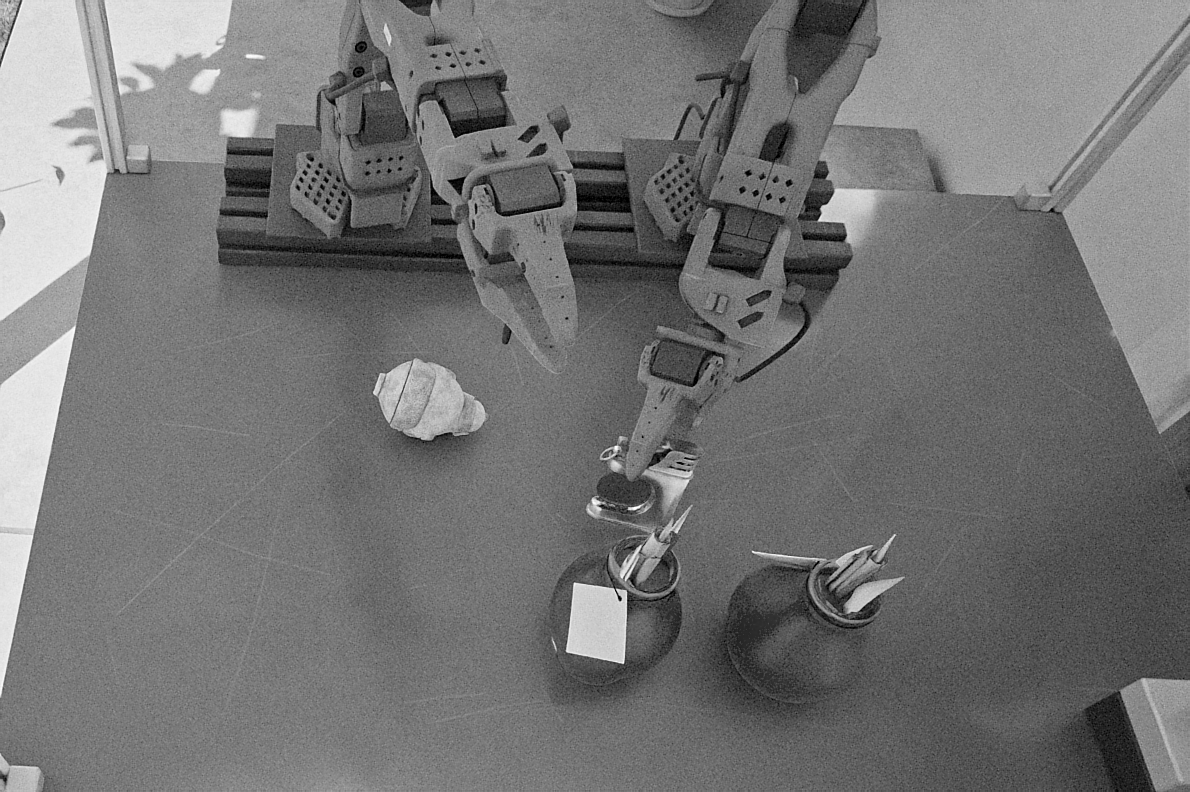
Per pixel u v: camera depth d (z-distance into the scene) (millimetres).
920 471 780
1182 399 1199
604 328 847
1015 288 871
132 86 2341
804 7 606
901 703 689
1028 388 819
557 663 702
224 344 837
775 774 665
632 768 666
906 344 841
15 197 2165
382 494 768
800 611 621
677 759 670
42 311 2012
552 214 474
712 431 797
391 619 718
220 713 684
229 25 2451
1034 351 838
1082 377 825
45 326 1993
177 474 776
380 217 792
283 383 818
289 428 797
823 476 777
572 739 676
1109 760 664
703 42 2427
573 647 645
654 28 2452
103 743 673
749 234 641
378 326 847
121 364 827
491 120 538
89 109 2302
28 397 1910
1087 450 790
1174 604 726
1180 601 727
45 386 1922
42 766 666
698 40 2431
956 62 1729
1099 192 1375
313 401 810
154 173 935
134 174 934
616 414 805
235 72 2367
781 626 632
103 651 705
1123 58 1353
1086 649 709
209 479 774
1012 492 771
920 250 892
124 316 852
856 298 865
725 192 635
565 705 687
